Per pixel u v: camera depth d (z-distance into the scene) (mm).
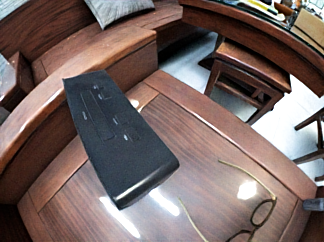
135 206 204
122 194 90
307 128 660
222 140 258
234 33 386
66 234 167
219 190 212
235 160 236
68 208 195
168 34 636
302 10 216
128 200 92
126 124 135
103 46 240
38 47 488
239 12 300
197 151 249
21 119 159
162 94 323
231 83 857
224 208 195
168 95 317
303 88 861
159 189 218
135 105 306
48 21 436
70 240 162
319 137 402
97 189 218
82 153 252
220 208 196
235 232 170
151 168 111
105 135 118
